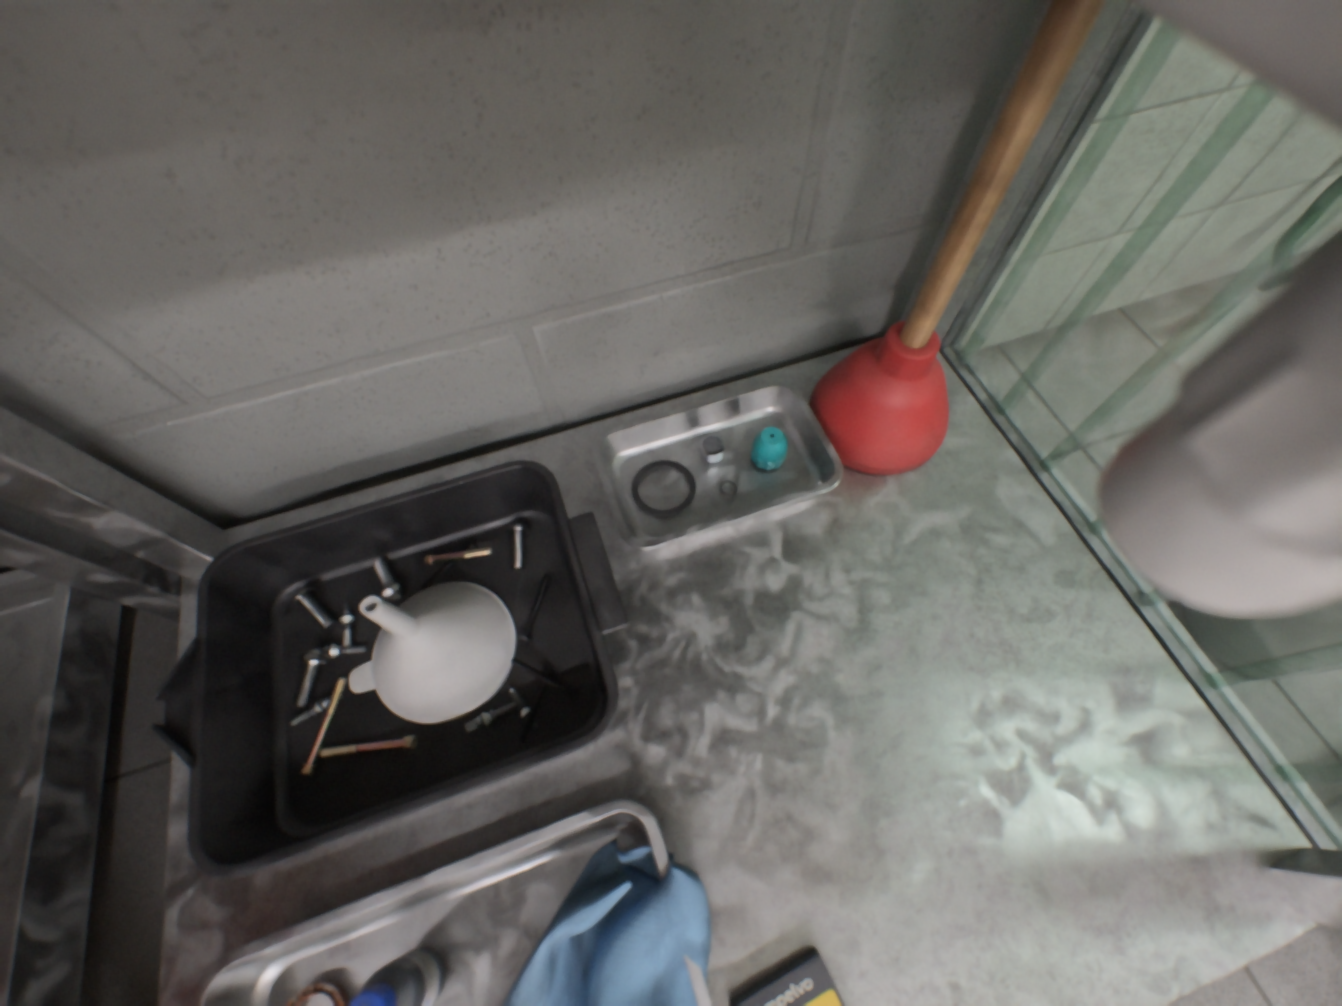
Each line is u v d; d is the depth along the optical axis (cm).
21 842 38.4
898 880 39.2
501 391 52.8
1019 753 42.9
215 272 35.5
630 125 36.5
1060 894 38.7
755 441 52.7
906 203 50.1
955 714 44.2
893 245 54.1
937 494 53.3
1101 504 17.3
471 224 38.4
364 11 27.7
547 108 34.0
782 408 57.3
